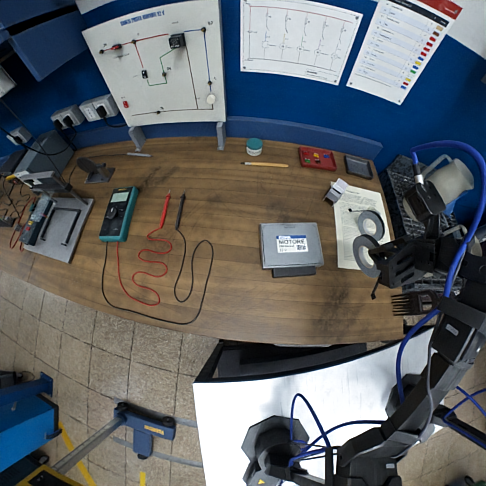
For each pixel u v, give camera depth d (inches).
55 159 21.83
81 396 38.35
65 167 24.72
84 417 35.57
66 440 30.82
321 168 22.40
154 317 16.48
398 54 9.73
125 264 18.36
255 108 20.86
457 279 18.08
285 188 21.44
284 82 16.79
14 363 38.87
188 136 25.11
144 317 16.45
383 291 16.86
